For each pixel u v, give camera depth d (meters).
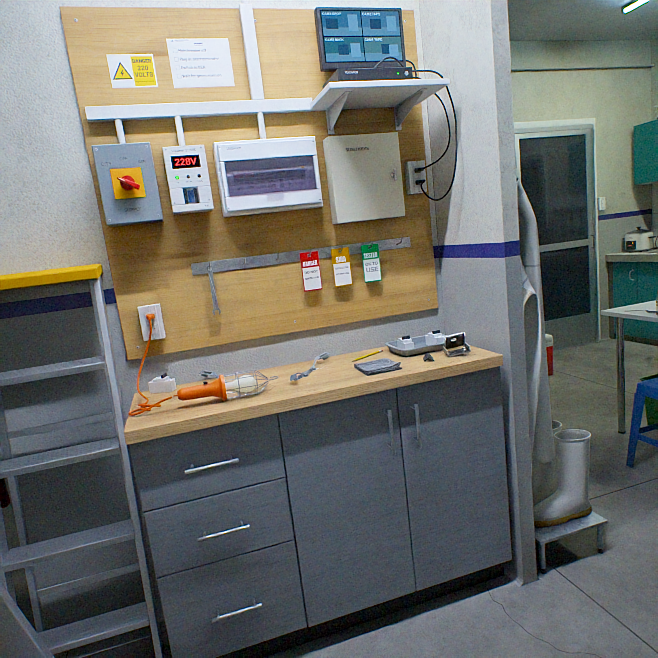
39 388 1.693
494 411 1.747
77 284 1.684
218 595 1.542
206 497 1.491
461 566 1.795
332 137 1.789
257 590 1.577
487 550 1.819
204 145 1.728
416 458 1.681
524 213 1.705
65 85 1.597
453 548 1.774
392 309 2.016
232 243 1.800
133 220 1.603
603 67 4.716
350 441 1.602
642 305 2.943
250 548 1.552
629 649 1.544
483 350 1.787
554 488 2.097
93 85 1.608
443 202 1.962
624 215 5.068
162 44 1.649
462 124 1.758
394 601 1.801
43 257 1.644
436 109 1.901
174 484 1.456
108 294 1.716
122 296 1.717
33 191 1.611
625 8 3.948
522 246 1.778
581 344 5.111
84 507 1.787
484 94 1.618
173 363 1.810
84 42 1.585
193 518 1.486
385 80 1.618
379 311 2.001
